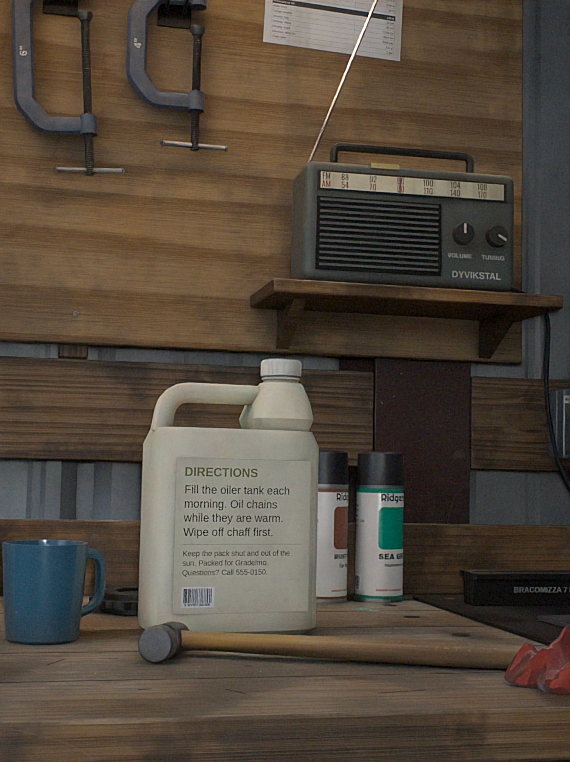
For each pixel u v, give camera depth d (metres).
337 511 1.460
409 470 1.635
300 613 1.146
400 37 1.664
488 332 1.623
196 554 1.109
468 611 1.355
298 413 1.167
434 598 1.489
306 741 0.783
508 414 1.677
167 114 1.575
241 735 0.773
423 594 1.583
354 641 0.992
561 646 0.913
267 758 0.776
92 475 1.759
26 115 1.511
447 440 1.652
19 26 1.514
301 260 1.495
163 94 1.553
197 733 0.766
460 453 1.655
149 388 1.558
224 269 1.577
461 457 1.655
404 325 1.631
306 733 0.783
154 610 1.107
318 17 1.637
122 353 1.753
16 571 1.065
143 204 1.557
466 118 1.679
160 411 1.149
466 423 1.661
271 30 1.619
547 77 1.958
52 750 0.744
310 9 1.635
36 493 1.711
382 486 1.481
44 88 1.539
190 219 1.571
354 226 1.491
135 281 1.547
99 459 1.536
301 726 0.783
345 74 1.597
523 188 1.931
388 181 1.506
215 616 1.112
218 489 1.122
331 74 1.635
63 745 0.746
